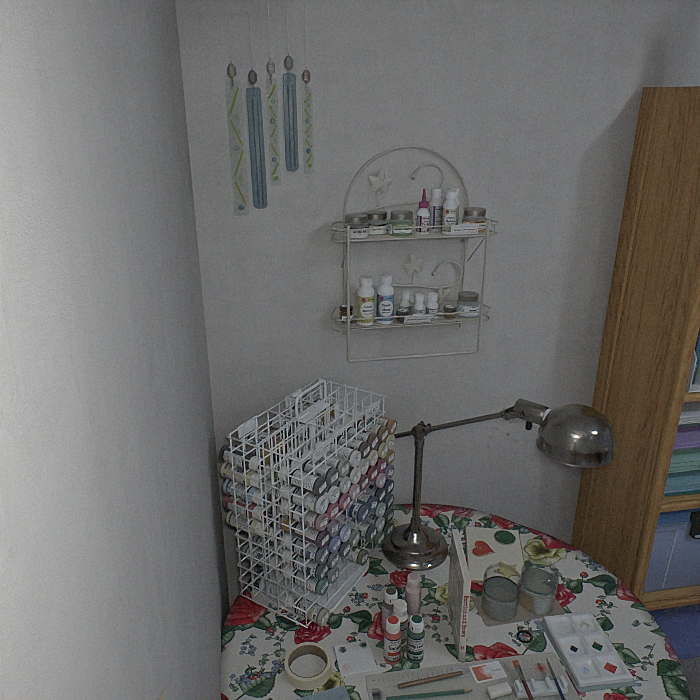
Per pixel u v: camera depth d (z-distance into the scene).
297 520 1.284
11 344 0.221
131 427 0.445
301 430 1.402
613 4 1.504
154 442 0.553
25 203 0.247
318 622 1.349
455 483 1.924
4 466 0.207
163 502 0.585
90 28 0.403
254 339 1.638
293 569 1.386
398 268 1.641
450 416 1.834
